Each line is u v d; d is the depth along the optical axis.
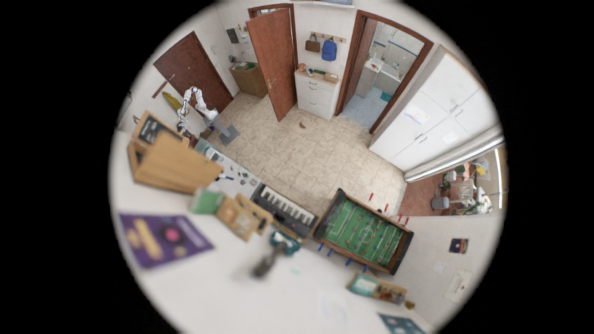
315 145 2.524
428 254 0.935
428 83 0.791
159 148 0.396
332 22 0.950
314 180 2.358
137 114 0.924
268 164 2.445
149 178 0.416
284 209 1.472
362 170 2.391
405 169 2.224
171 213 0.451
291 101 2.597
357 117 2.692
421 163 1.801
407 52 1.911
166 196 0.518
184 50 1.044
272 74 1.636
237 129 2.668
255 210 1.071
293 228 1.404
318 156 2.468
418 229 1.296
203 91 2.020
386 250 1.404
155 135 0.630
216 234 0.618
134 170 0.333
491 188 1.527
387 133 1.785
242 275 0.453
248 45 1.718
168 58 0.887
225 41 1.594
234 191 1.517
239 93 2.969
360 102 2.812
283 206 1.480
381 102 2.831
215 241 0.554
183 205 0.602
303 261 1.001
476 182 2.187
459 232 0.694
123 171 0.275
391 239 1.366
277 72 1.688
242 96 2.942
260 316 0.289
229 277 0.392
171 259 0.256
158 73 0.903
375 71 2.030
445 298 0.445
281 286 0.529
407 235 1.327
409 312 0.598
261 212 1.067
